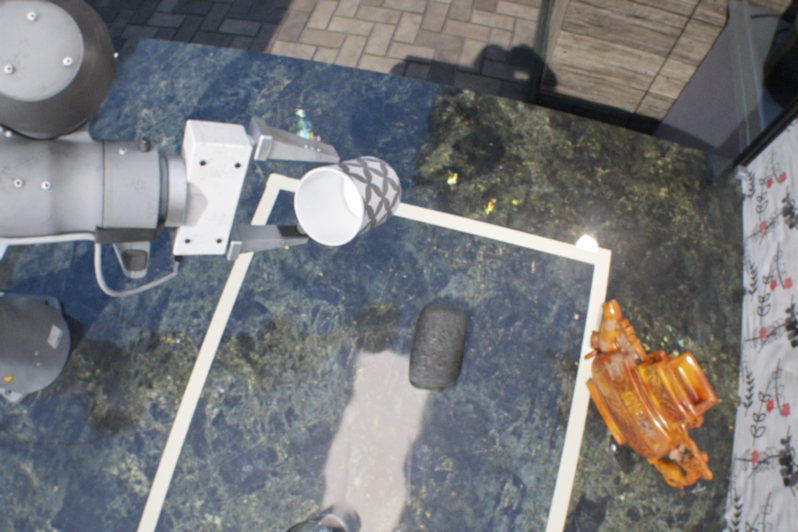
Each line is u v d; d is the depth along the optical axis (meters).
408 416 0.723
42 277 0.802
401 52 2.128
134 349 0.758
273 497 0.685
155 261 0.809
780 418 0.603
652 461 0.654
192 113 0.912
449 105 0.907
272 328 0.769
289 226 0.565
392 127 0.891
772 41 1.049
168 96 0.928
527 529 0.666
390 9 2.231
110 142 0.395
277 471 0.697
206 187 0.443
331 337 0.763
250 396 0.734
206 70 0.949
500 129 0.889
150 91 0.935
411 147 0.876
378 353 0.754
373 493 0.687
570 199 0.839
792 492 0.536
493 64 2.104
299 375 0.744
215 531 0.668
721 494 0.672
